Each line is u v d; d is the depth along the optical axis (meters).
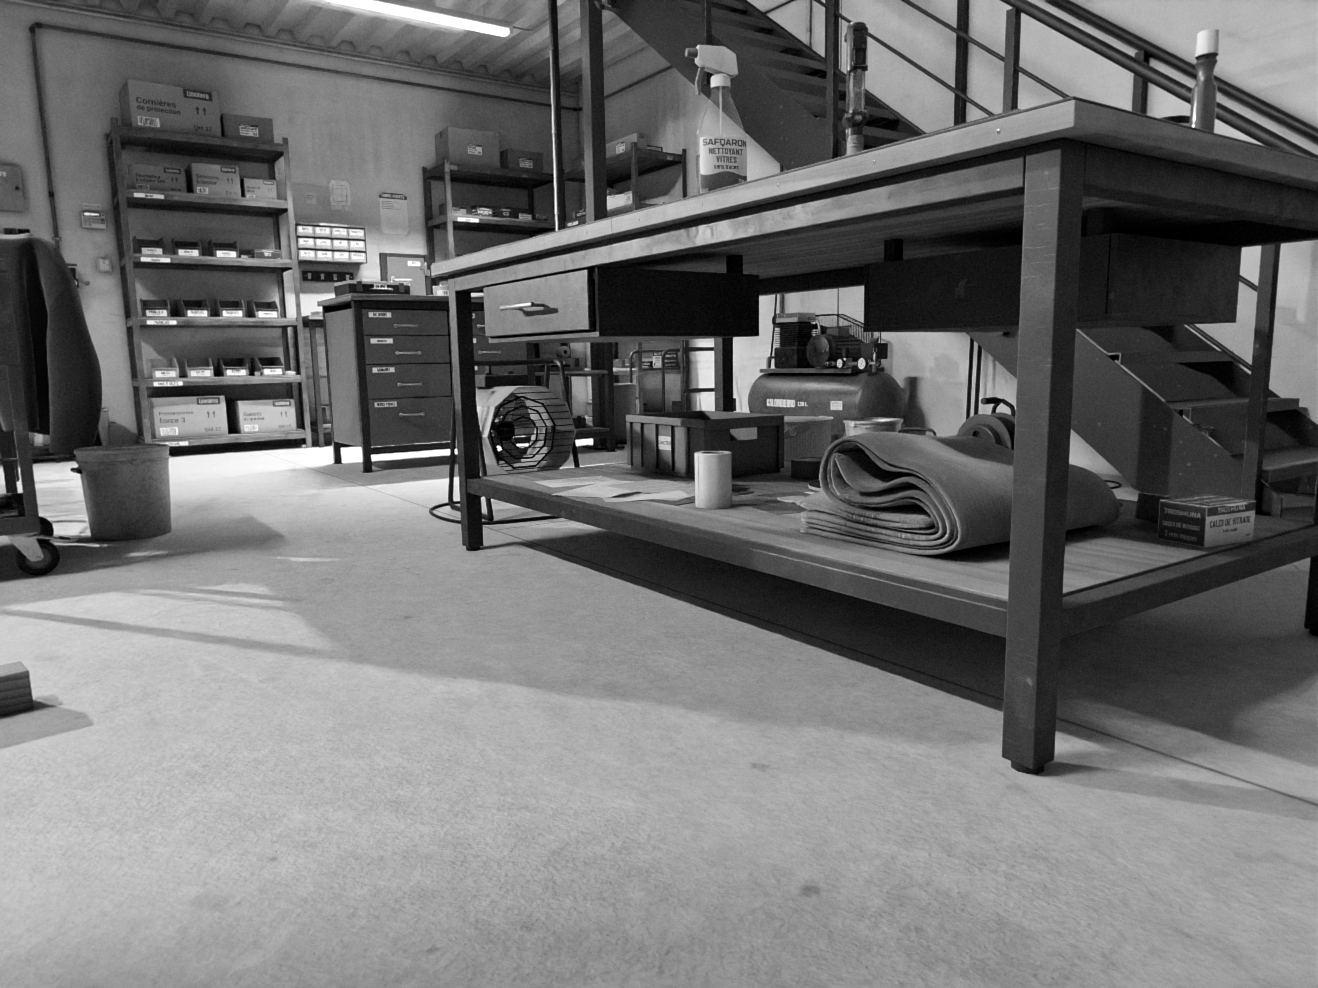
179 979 0.849
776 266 2.585
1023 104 4.361
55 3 5.552
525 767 1.279
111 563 2.675
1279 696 1.487
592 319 2.035
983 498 1.524
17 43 5.482
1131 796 1.163
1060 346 1.137
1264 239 1.792
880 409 4.747
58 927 0.931
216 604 2.190
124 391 6.006
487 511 3.250
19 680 1.517
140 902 0.972
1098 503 1.697
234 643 1.878
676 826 1.110
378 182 6.780
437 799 1.190
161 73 5.919
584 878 1.002
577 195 7.728
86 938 0.913
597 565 2.530
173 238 5.823
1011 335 3.529
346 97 6.583
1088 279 1.644
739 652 1.760
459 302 2.635
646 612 2.051
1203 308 1.795
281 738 1.394
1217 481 2.970
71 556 2.786
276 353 6.513
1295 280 3.515
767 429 2.668
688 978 0.837
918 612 1.353
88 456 2.965
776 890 0.973
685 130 6.498
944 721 1.411
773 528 1.825
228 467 5.179
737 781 1.224
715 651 1.769
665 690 1.566
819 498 1.766
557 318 2.145
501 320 2.391
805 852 1.046
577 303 2.062
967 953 0.865
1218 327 3.757
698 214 1.626
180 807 1.181
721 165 1.673
